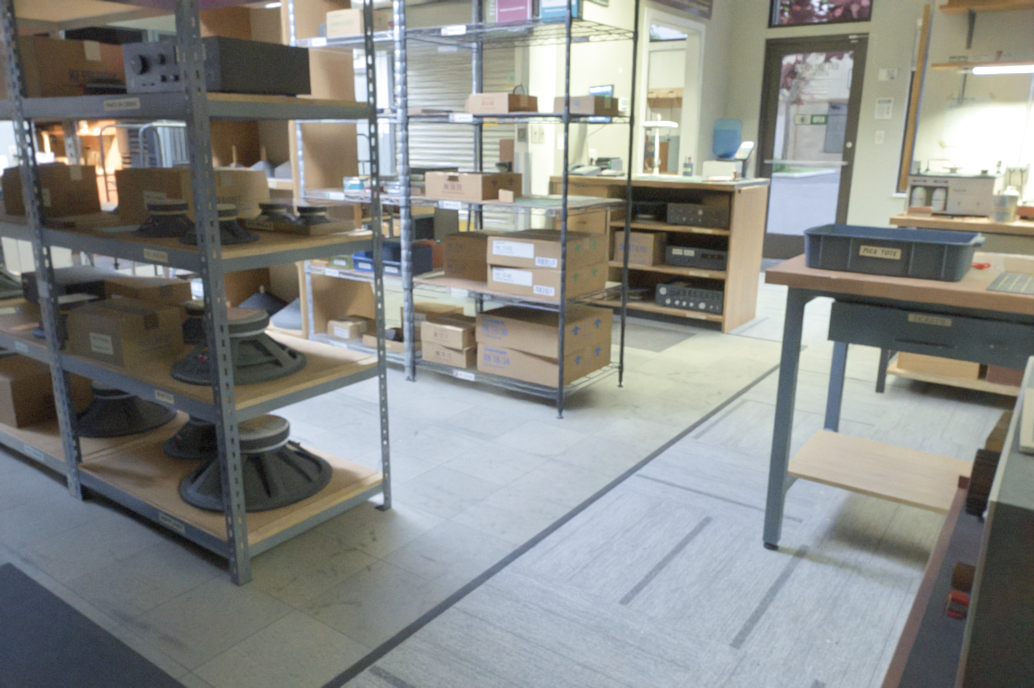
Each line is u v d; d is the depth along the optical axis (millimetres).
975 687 546
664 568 2250
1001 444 2099
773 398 3725
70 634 1927
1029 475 552
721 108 7698
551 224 5532
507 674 1802
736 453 3073
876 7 6846
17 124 2330
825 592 2138
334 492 2434
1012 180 3807
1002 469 559
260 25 4645
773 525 2331
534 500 2662
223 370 1987
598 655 1870
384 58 10267
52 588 2124
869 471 2392
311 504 2358
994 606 528
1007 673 532
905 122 6958
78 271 3186
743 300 5118
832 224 2341
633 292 5323
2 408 2943
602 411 3528
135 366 2345
